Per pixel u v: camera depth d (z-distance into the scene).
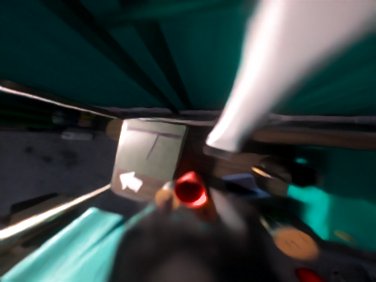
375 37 0.253
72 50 0.400
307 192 0.232
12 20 0.325
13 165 1.697
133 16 0.229
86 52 0.402
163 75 0.480
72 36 0.342
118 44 0.327
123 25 0.255
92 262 0.191
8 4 0.265
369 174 0.183
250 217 0.072
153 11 0.216
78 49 0.390
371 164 0.183
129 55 0.372
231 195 0.277
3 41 0.401
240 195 0.262
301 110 0.710
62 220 1.174
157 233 0.054
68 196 1.377
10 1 0.258
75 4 0.222
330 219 0.191
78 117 1.268
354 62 0.330
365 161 0.185
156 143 0.332
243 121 0.109
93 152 1.339
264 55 0.062
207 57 0.373
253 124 0.110
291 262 0.808
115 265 0.053
